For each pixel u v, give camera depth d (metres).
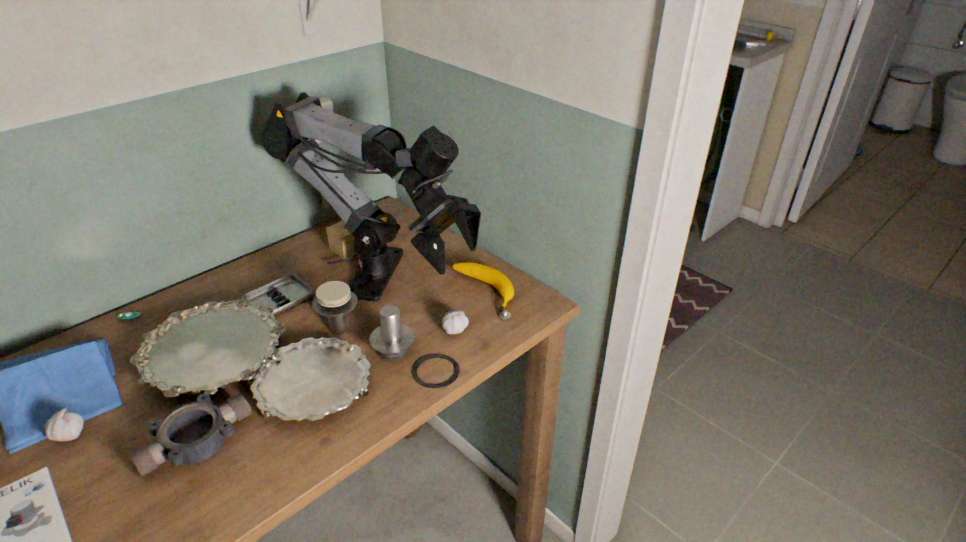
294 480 0.934
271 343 1.138
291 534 1.791
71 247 1.161
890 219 3.263
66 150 1.087
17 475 0.937
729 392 2.255
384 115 1.542
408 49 1.394
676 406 2.199
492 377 1.713
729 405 2.204
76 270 1.185
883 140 4.090
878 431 2.115
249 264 1.390
